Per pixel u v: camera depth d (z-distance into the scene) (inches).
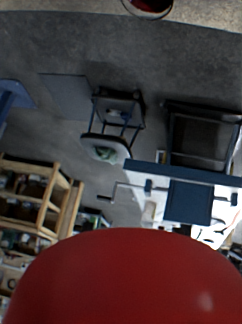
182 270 2.61
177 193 52.48
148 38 55.80
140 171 51.50
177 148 102.02
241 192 56.12
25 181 121.20
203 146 99.09
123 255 2.56
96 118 86.30
